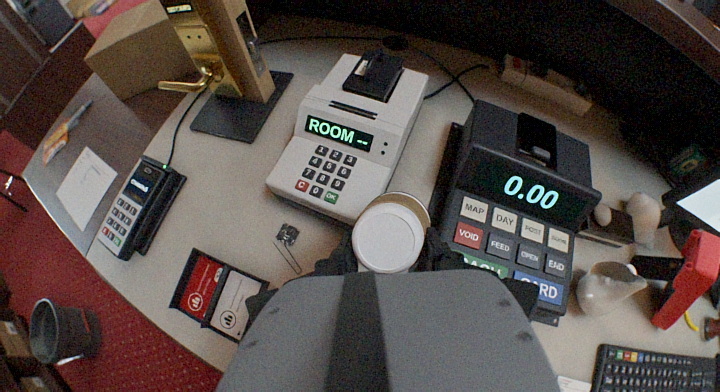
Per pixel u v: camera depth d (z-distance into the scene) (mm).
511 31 457
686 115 349
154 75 502
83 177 433
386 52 540
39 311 711
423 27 540
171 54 472
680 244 332
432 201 391
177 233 380
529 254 308
